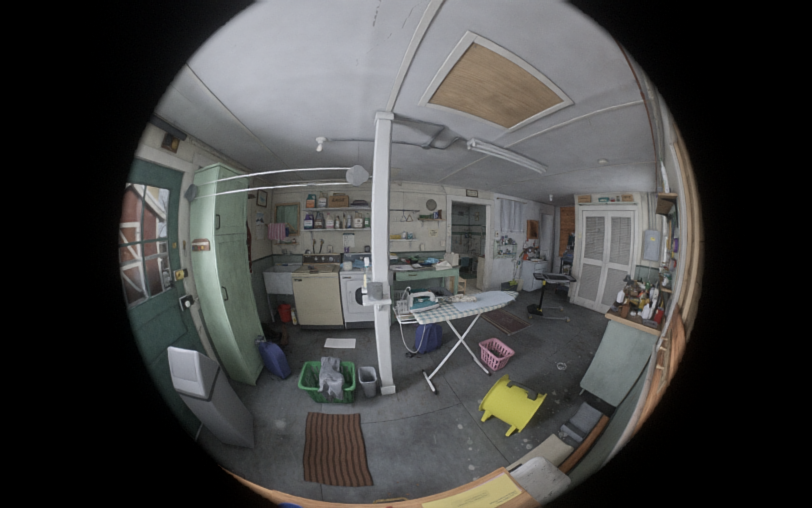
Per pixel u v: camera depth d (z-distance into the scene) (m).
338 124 1.213
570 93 0.515
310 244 2.891
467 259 6.012
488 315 2.956
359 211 3.079
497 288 4.082
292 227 2.523
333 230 2.986
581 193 2.580
